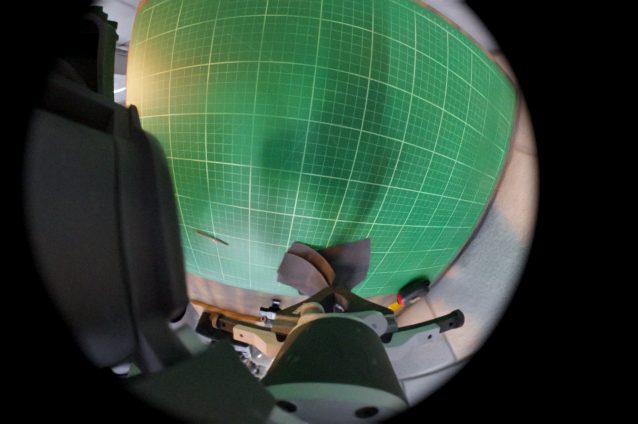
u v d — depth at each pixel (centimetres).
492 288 8.2
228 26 9.7
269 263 20.5
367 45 9.3
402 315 28.3
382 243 17.4
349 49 9.8
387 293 22.7
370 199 15.1
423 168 13.0
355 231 16.9
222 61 11.2
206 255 21.6
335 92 11.6
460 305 13.3
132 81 11.9
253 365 267.0
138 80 11.9
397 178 13.8
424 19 6.4
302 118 12.8
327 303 12.0
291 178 15.1
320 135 13.2
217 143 14.4
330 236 17.5
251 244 19.3
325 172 14.5
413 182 13.8
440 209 14.6
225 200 16.9
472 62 6.5
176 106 13.1
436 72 8.7
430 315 19.5
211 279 24.6
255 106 12.7
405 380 13.3
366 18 8.1
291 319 8.3
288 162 14.5
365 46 9.4
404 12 6.8
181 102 13.0
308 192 15.5
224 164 15.2
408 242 17.1
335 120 12.5
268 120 13.2
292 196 15.9
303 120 12.9
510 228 8.2
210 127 13.8
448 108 9.9
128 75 11.6
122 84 49.3
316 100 12.0
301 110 12.5
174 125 14.0
